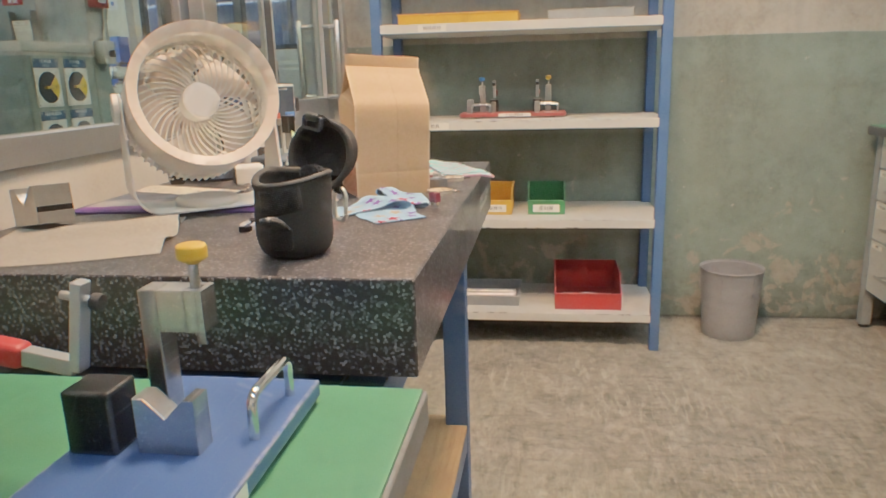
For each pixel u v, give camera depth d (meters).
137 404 0.466
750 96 2.749
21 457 0.513
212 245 0.810
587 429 2.065
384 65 1.107
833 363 2.471
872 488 1.734
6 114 2.728
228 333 0.693
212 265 0.722
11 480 0.483
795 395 2.239
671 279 2.967
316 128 0.760
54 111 2.830
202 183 1.308
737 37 2.703
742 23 2.689
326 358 0.685
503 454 1.942
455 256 0.947
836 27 2.648
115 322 0.708
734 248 2.900
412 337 0.668
